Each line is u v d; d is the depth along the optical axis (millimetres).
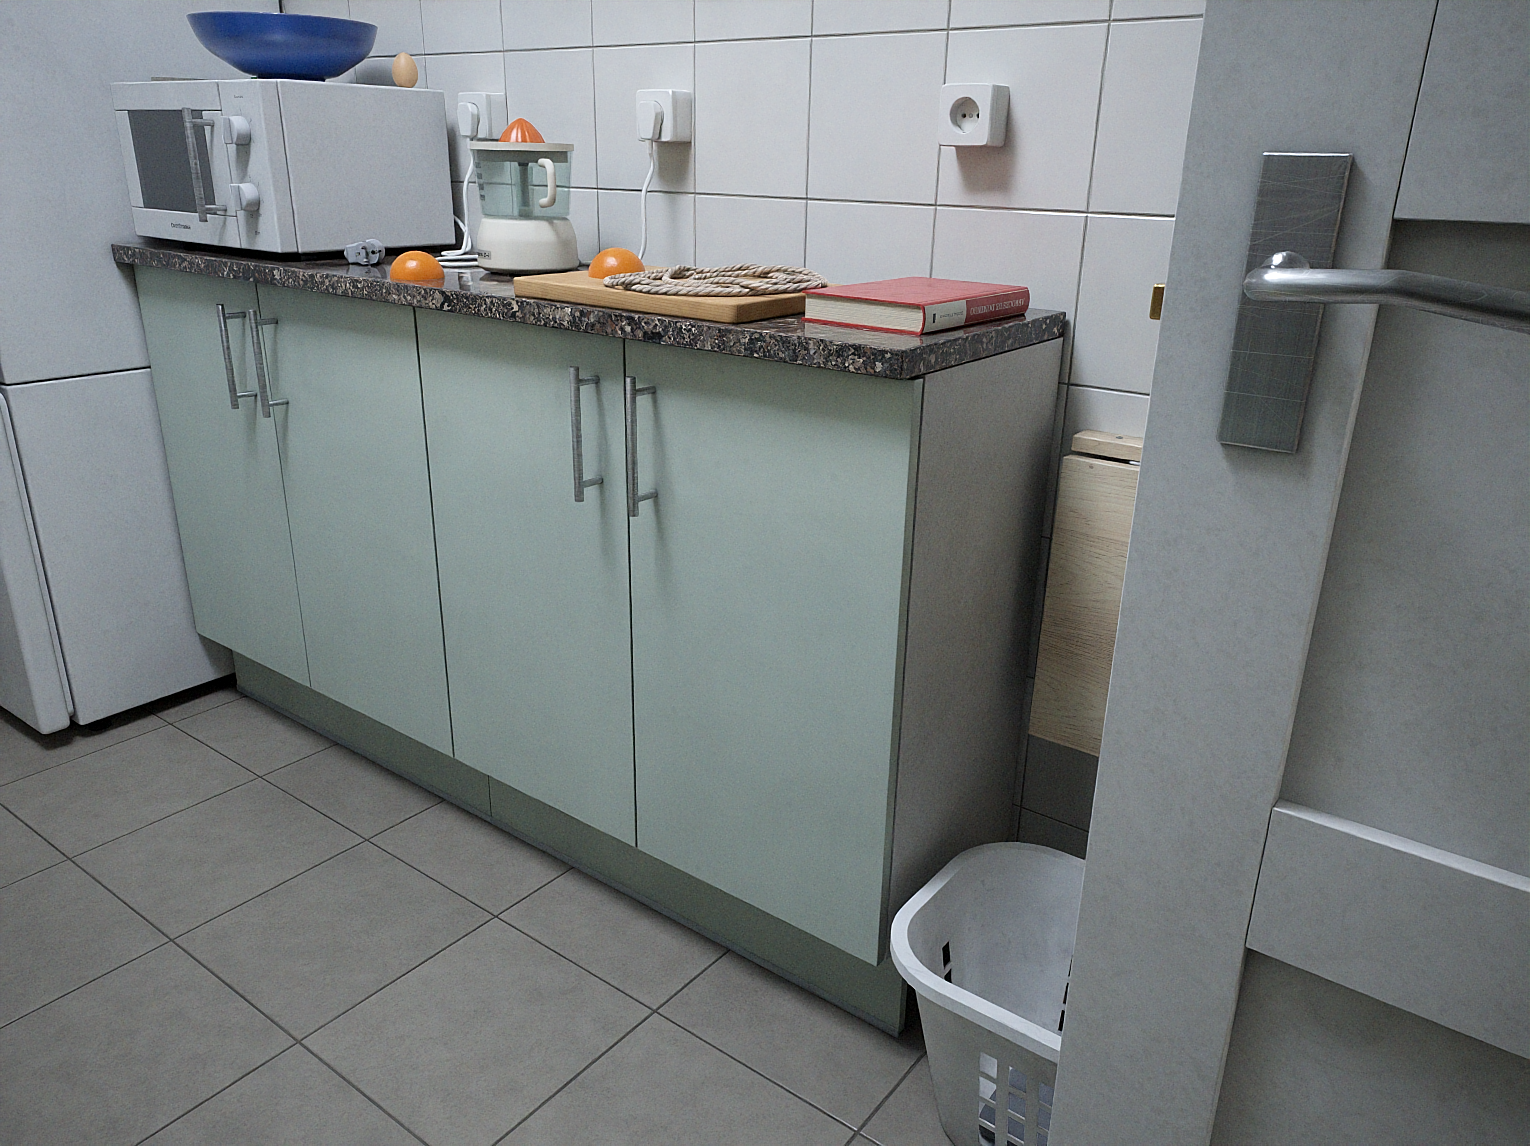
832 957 1508
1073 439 1378
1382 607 615
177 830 1885
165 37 1987
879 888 1335
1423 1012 647
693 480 1340
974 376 1223
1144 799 716
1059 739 1461
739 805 1443
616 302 1318
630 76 1695
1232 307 606
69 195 1923
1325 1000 694
